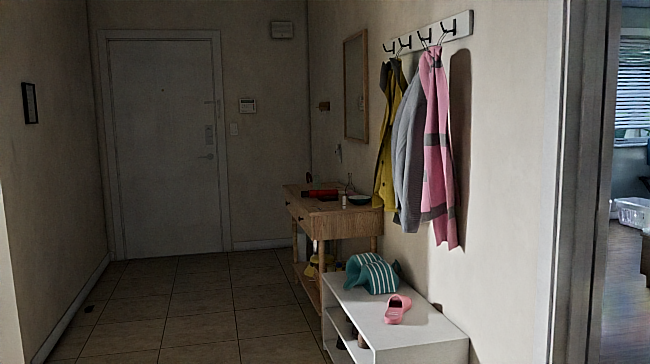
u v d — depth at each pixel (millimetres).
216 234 4848
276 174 4891
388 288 2473
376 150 2977
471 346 1966
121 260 4671
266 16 4650
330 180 4197
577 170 1403
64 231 3342
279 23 4637
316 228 2829
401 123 2149
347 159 3629
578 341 1480
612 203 5817
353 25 3290
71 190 3565
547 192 1445
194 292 3814
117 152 4526
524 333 1613
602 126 1408
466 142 1917
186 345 2948
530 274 1566
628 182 5825
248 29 4632
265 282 4002
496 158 1719
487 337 1843
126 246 4678
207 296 3726
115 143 4519
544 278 1479
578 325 1471
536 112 1491
